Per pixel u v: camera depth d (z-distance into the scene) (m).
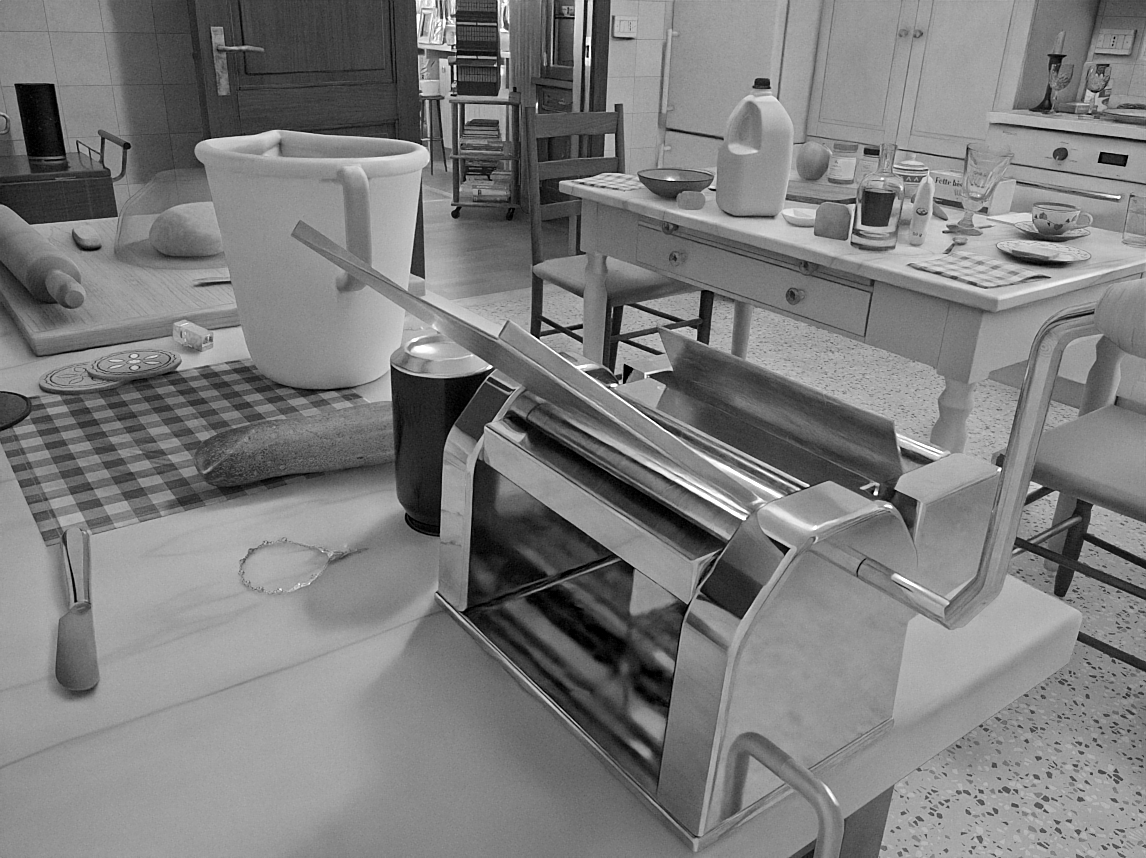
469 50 5.290
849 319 1.803
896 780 0.468
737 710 0.359
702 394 0.535
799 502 0.371
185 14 2.980
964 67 3.322
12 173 2.492
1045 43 3.198
